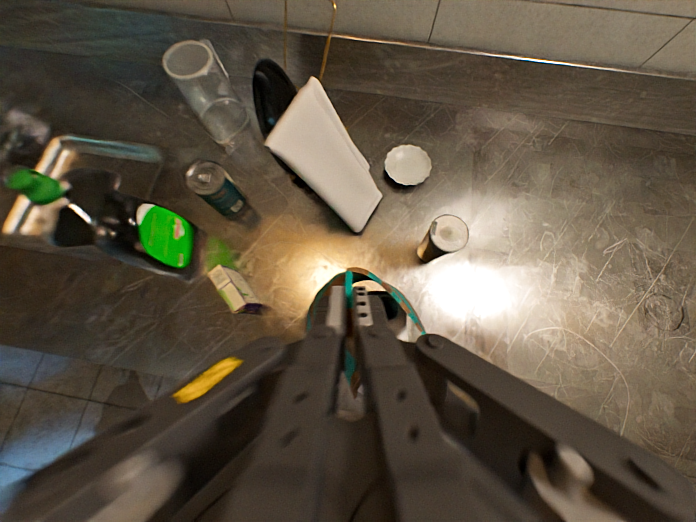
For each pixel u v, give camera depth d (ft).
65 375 3.931
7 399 3.849
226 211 1.679
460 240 1.307
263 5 1.605
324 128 1.304
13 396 3.859
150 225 1.287
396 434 0.165
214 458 0.223
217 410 0.217
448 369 0.241
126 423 0.192
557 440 0.177
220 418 0.221
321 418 0.177
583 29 1.451
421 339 0.282
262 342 0.273
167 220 1.413
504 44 1.588
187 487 0.207
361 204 1.611
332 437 0.184
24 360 3.991
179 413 0.200
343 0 1.509
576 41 1.511
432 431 0.167
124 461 0.167
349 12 1.563
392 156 1.833
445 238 1.304
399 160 1.850
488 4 1.415
